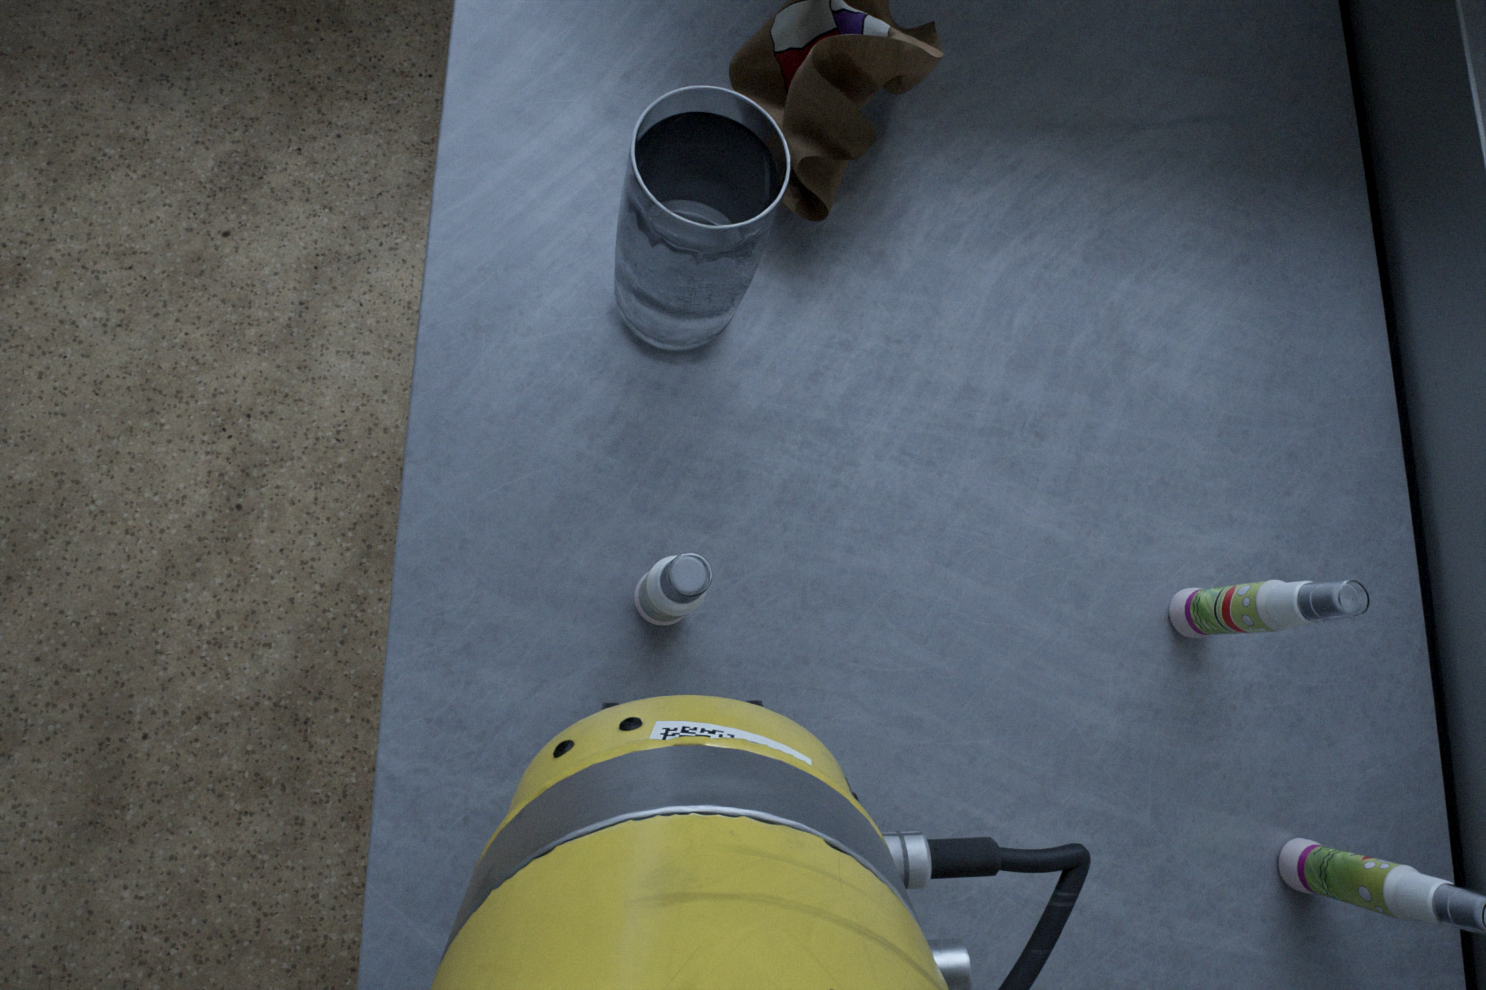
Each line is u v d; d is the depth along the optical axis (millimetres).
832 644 447
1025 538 479
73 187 1263
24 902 1088
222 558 1212
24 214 1242
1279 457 523
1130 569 489
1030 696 463
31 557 1163
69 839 1111
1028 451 490
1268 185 562
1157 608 488
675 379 456
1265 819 477
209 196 1300
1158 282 529
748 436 458
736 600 441
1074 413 500
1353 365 548
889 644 453
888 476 470
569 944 95
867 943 102
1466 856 499
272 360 1275
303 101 1357
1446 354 529
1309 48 593
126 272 1256
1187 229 542
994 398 492
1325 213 567
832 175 471
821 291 483
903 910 122
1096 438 500
